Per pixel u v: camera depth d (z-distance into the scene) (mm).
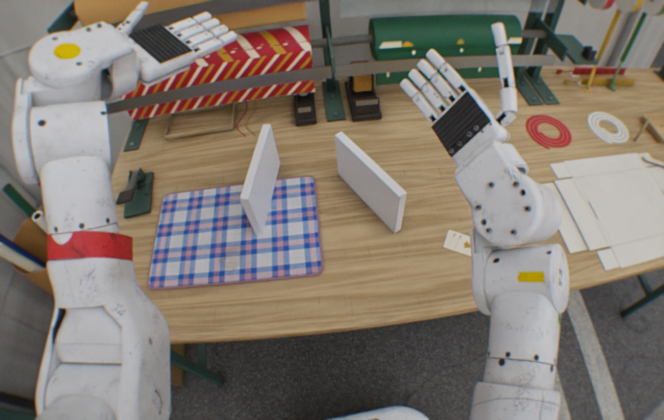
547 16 893
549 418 293
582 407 1203
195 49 484
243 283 721
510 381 318
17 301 1318
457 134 461
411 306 671
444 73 486
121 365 327
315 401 1333
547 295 338
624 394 1199
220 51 804
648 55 1184
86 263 313
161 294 714
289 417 1300
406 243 750
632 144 874
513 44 831
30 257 1263
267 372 1410
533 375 312
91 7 647
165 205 844
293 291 705
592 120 934
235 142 956
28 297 1392
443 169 857
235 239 777
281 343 1479
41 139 291
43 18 880
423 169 861
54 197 306
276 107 1028
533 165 849
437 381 1343
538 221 339
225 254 757
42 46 313
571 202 775
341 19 1051
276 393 1358
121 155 967
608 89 1018
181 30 498
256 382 1387
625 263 672
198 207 834
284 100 1044
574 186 800
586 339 1362
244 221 803
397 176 853
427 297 679
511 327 345
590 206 767
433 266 716
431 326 1478
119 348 324
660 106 967
